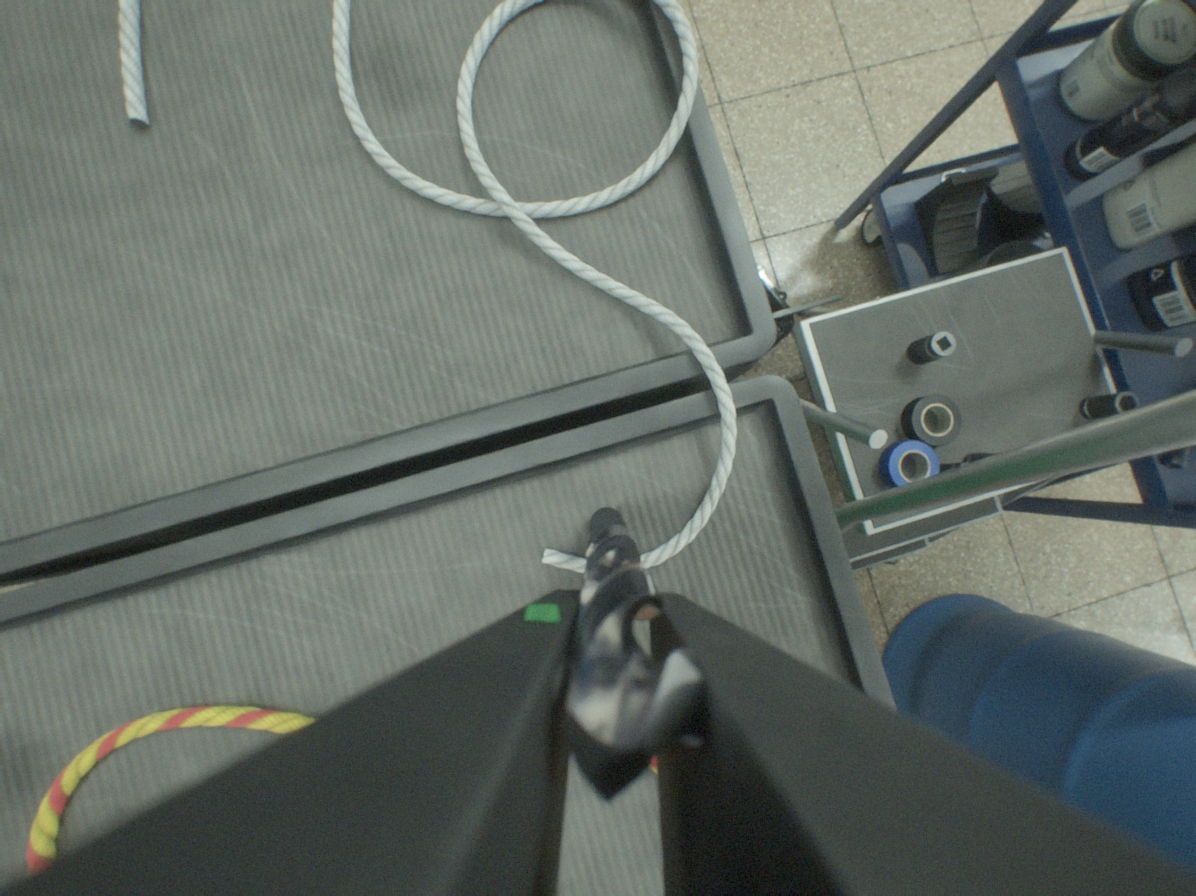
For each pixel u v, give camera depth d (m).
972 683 0.902
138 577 0.195
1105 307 0.707
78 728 0.202
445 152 0.226
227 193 0.219
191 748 0.204
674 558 0.219
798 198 1.222
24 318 0.212
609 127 0.230
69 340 0.212
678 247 0.228
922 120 1.253
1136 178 0.671
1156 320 0.691
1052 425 0.520
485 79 0.229
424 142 0.225
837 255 1.218
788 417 0.212
